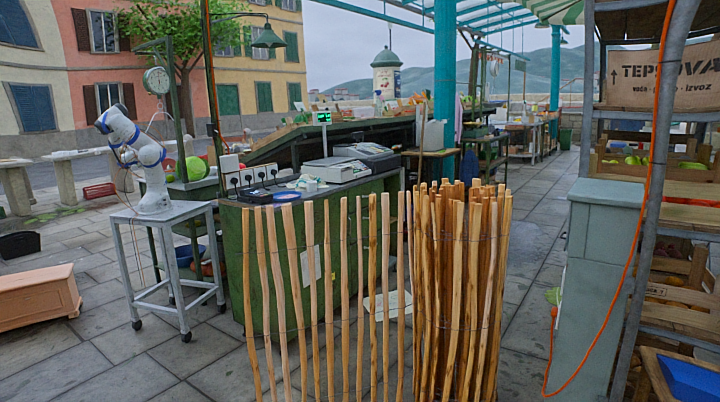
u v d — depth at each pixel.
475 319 1.371
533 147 7.341
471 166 4.702
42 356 2.047
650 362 1.211
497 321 1.430
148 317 2.482
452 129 3.916
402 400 1.730
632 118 1.233
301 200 1.996
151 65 15.562
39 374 1.911
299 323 1.455
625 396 1.459
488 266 1.368
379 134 4.086
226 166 2.006
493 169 5.135
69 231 4.340
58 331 2.277
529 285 2.749
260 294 2.036
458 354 1.713
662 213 1.266
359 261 1.474
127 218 2.102
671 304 1.335
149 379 1.871
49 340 2.187
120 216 2.116
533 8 3.158
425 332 1.598
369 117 3.480
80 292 2.808
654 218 0.949
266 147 2.803
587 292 1.147
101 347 2.122
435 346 1.435
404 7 8.070
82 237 4.117
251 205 1.920
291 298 2.019
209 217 2.364
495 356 1.459
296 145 2.668
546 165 7.471
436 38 3.744
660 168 0.918
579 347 1.191
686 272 1.488
